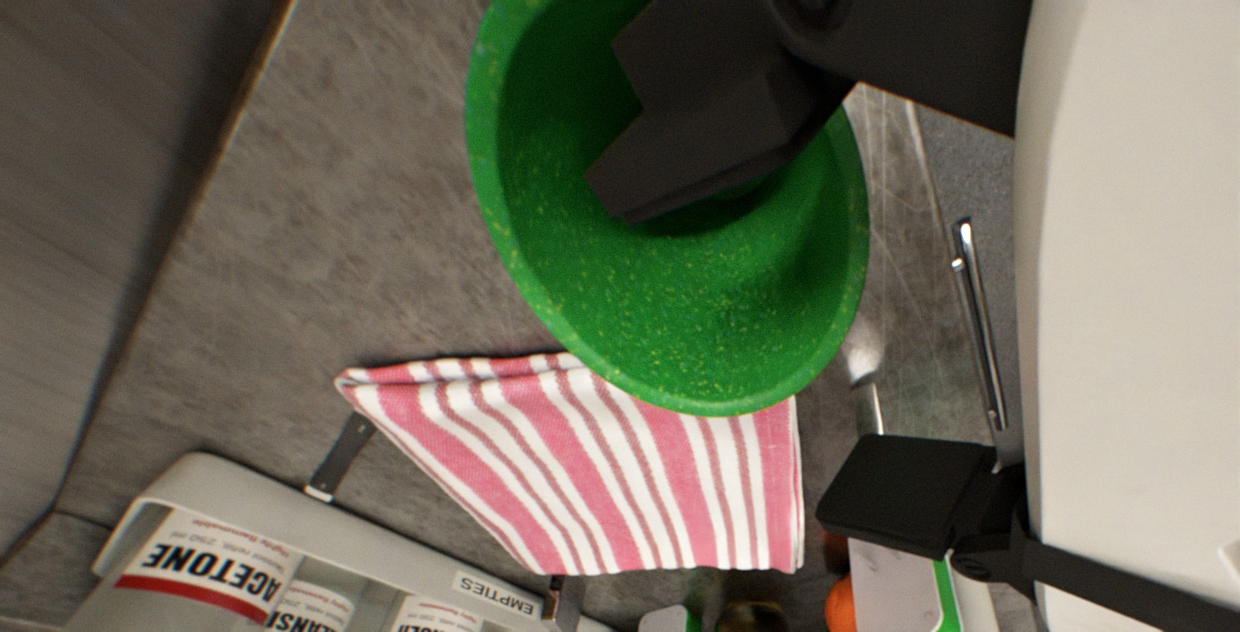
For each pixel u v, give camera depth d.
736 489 0.296
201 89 0.447
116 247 0.374
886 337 0.223
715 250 0.160
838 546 0.378
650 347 0.136
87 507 0.308
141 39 0.418
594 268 0.126
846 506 0.120
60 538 0.307
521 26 0.074
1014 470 0.107
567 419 0.244
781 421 0.236
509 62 0.078
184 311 0.202
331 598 0.350
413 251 0.185
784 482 0.282
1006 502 0.105
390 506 0.317
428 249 0.185
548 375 0.216
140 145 0.400
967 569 0.110
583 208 0.122
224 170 0.162
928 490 0.111
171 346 0.215
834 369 0.238
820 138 0.102
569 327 0.117
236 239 0.180
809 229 0.132
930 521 0.106
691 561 0.352
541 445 0.257
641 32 0.051
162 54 0.428
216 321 0.206
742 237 0.161
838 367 0.237
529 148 0.097
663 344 0.139
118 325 0.364
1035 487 0.054
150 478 0.287
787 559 0.338
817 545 0.375
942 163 0.830
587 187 0.123
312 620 0.336
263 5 0.513
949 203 0.882
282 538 0.282
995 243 0.944
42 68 0.363
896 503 0.113
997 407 0.374
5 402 0.313
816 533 0.361
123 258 0.375
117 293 0.368
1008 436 1.396
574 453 0.265
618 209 0.065
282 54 0.139
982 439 0.282
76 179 0.364
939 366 0.238
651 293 0.142
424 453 0.250
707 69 0.051
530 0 0.072
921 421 0.269
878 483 0.119
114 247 0.373
